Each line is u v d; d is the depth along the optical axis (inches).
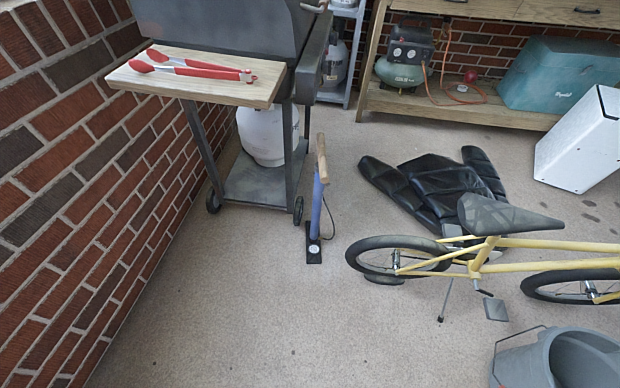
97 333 33.36
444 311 41.95
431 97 72.60
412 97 71.47
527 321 41.99
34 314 25.74
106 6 28.69
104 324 34.21
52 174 25.30
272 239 48.30
